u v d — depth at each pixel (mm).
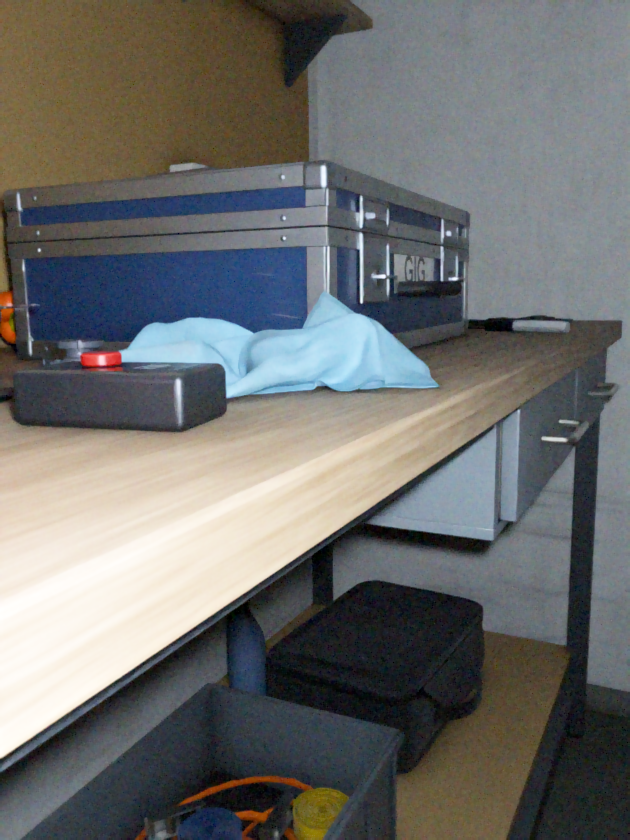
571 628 1571
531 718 1343
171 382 365
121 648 205
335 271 653
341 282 673
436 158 1671
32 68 1015
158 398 369
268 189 652
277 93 1587
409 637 1322
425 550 1835
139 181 704
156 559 216
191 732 1096
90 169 1121
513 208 1614
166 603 222
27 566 192
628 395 1570
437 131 1661
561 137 1549
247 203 663
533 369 701
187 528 229
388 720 1171
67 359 623
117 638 203
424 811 1108
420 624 1384
